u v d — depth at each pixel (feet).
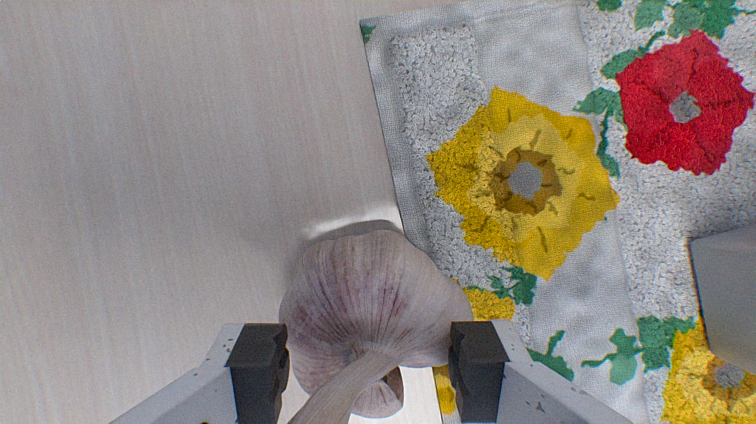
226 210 0.452
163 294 0.451
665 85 0.466
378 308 0.339
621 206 0.468
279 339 0.306
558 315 0.469
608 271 0.471
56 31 0.431
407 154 0.449
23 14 0.428
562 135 0.460
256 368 0.272
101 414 0.452
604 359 0.475
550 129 0.459
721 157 0.474
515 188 0.459
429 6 0.457
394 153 0.448
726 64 0.469
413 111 0.447
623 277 0.472
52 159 0.437
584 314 0.471
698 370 0.484
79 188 0.440
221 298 0.455
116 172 0.442
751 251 0.397
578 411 0.234
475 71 0.450
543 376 0.263
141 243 0.447
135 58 0.438
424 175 0.451
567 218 0.465
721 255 0.429
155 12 0.437
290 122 0.452
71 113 0.436
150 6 0.437
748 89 0.473
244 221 0.453
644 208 0.470
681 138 0.470
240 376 0.274
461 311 0.362
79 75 0.435
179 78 0.442
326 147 0.456
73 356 0.447
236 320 0.458
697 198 0.474
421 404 0.477
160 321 0.452
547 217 0.463
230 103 0.447
